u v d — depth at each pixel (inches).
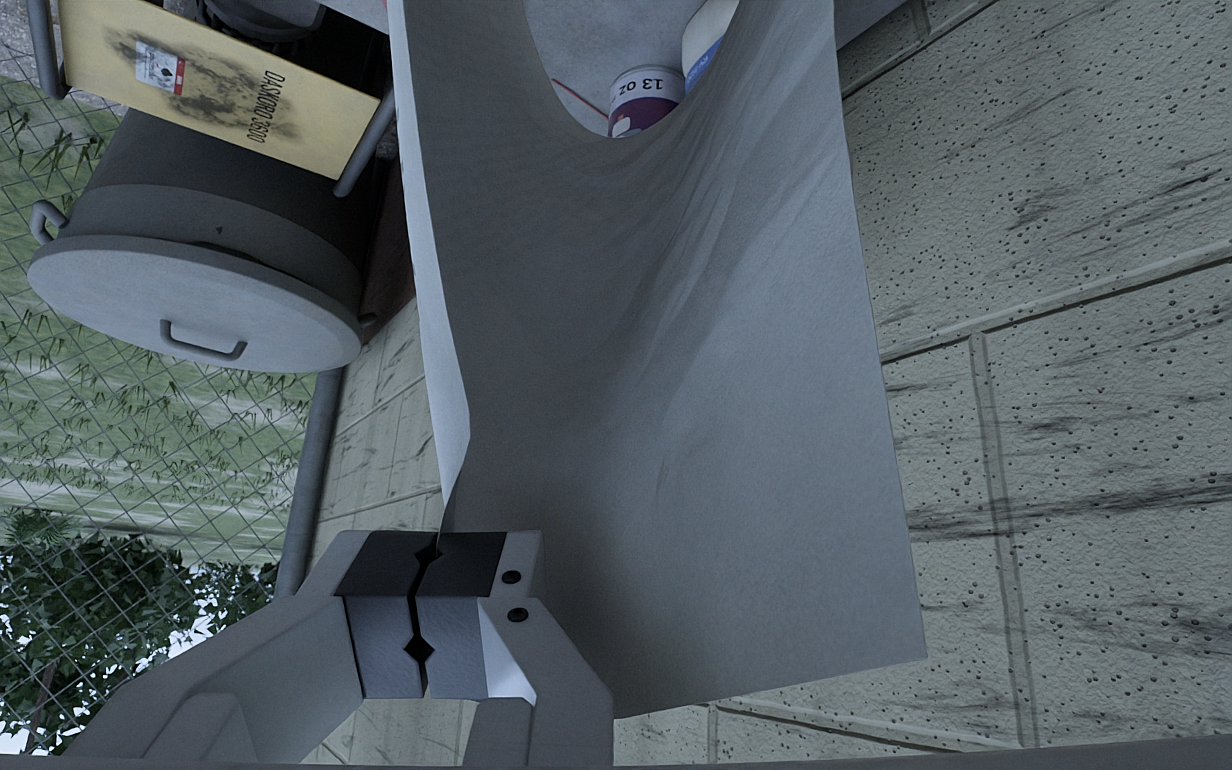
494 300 6.69
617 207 8.48
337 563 3.45
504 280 6.98
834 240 2.62
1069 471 11.41
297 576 57.68
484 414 5.67
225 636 2.88
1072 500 11.26
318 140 40.59
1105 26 12.66
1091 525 10.92
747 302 3.25
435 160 6.69
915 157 15.80
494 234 7.39
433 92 6.92
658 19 17.64
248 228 42.34
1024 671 11.18
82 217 40.45
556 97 10.98
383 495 44.80
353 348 51.90
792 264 2.91
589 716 2.50
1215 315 10.15
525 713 2.50
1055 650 10.87
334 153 41.81
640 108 18.68
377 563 3.47
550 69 19.52
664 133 9.40
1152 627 9.85
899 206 15.86
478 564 3.48
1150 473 10.39
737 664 2.39
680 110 9.44
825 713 14.12
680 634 2.87
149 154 42.11
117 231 39.32
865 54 17.96
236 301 43.20
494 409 5.73
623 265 6.86
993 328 13.21
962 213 14.40
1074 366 11.77
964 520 12.75
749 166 3.96
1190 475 9.94
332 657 3.20
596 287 6.99
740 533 2.65
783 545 2.34
